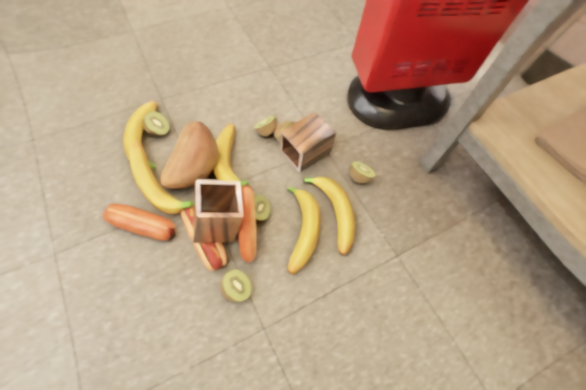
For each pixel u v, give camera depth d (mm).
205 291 600
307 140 692
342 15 1044
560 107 660
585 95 682
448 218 719
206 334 566
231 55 907
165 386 522
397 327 599
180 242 640
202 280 609
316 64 920
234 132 753
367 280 636
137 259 616
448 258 673
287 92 859
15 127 733
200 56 895
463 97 910
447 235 699
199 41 924
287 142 745
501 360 585
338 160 768
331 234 676
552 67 897
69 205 655
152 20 954
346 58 944
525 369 582
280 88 863
